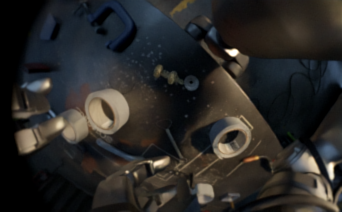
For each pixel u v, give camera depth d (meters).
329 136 0.068
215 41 0.294
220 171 0.342
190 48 0.209
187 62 0.218
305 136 0.091
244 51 0.211
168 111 0.247
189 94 0.240
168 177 0.322
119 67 0.198
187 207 0.066
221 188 0.388
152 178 0.317
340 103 0.064
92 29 0.154
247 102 0.266
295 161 0.080
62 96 0.184
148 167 0.129
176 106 0.245
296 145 0.094
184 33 0.197
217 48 0.313
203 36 0.355
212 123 0.272
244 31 0.142
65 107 0.196
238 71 0.392
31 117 0.163
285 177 0.064
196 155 0.300
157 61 0.209
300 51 0.089
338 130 0.058
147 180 0.319
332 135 0.065
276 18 0.074
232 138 0.297
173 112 0.249
